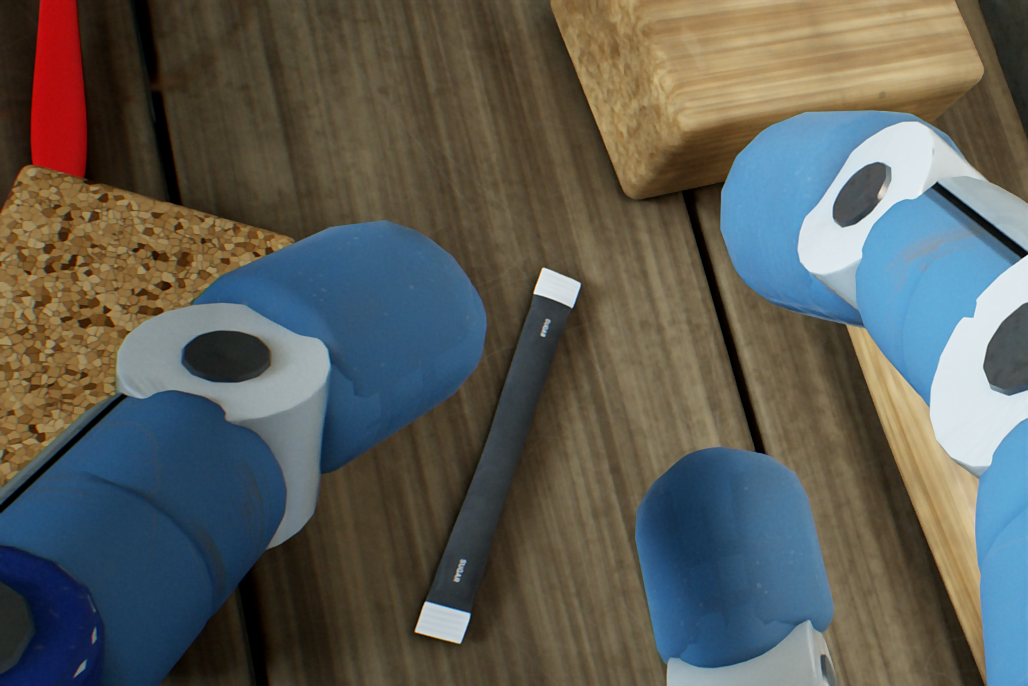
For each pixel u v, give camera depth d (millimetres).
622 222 430
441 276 134
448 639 355
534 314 399
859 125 124
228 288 123
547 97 434
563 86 439
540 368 392
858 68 426
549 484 387
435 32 424
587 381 405
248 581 345
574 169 429
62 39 361
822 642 158
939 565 419
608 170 435
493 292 401
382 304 127
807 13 423
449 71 421
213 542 105
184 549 102
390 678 349
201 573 103
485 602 367
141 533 99
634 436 405
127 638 96
